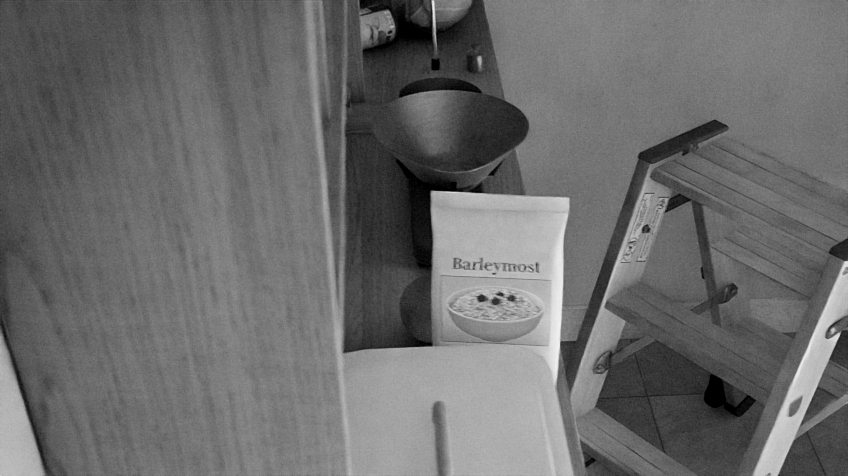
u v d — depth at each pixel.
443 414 0.997
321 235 0.604
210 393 0.660
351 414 1.038
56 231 0.586
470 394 1.065
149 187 0.577
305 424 0.681
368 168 1.660
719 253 2.286
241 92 0.551
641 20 2.414
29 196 0.572
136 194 0.578
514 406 1.054
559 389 1.298
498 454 1.005
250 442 0.685
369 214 1.566
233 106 0.555
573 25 2.405
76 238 0.590
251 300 0.624
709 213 2.191
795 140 2.630
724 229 2.255
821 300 1.811
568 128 2.549
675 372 2.815
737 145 2.073
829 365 2.371
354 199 1.594
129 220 0.587
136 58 0.536
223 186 0.581
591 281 2.808
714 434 2.647
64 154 0.561
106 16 0.522
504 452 1.007
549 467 0.995
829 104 2.583
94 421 0.663
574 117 2.534
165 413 0.665
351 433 1.019
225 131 0.563
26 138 0.554
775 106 2.572
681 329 2.031
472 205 1.162
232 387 0.659
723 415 2.699
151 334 0.631
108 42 0.530
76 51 0.531
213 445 0.684
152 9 0.523
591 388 2.204
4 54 0.528
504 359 1.106
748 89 2.539
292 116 0.562
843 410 2.729
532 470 0.991
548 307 1.194
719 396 2.686
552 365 1.243
